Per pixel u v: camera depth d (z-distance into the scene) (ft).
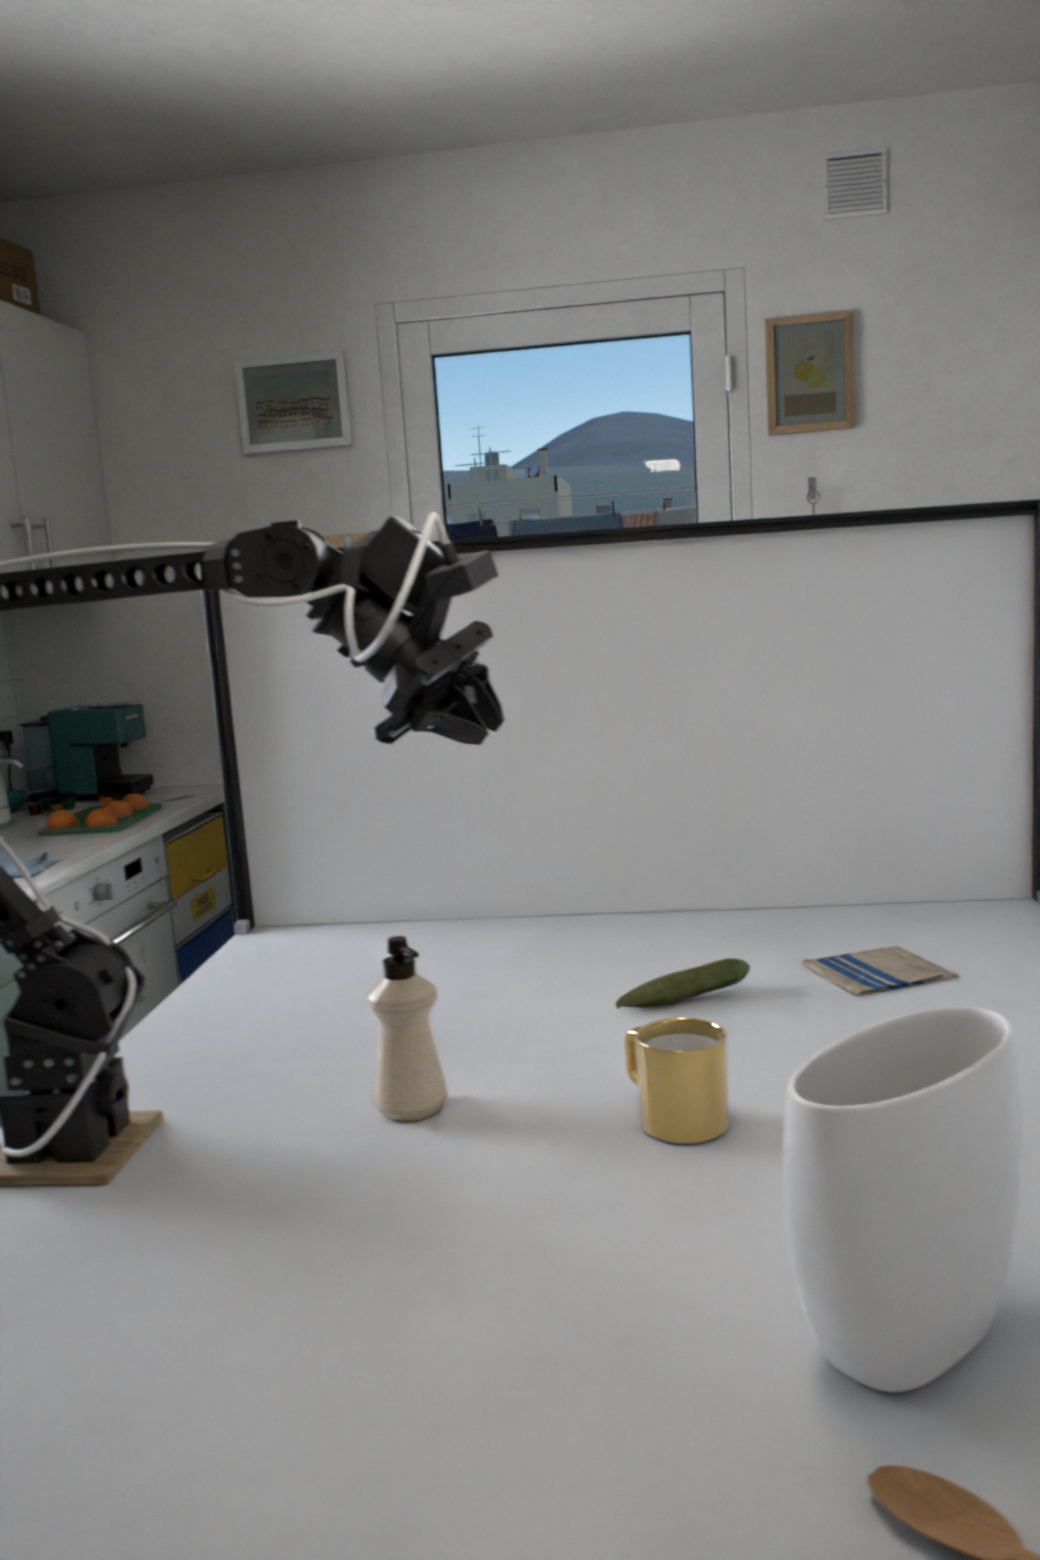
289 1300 2.863
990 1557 1.965
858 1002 4.517
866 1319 2.307
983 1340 2.555
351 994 4.975
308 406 10.352
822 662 5.585
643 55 8.292
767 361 9.780
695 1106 3.467
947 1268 2.337
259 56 7.915
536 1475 2.256
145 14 7.244
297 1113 3.881
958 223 9.473
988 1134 2.391
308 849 5.979
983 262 9.498
